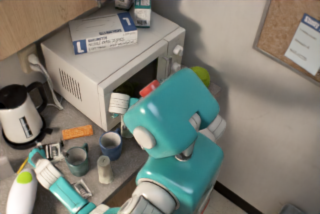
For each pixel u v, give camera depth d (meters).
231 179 2.065
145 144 0.641
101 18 1.314
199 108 0.649
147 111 0.601
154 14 1.463
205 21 1.480
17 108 1.176
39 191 1.202
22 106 1.189
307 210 1.747
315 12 1.101
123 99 1.040
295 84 1.351
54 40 1.321
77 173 1.226
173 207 0.728
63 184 0.928
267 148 1.687
